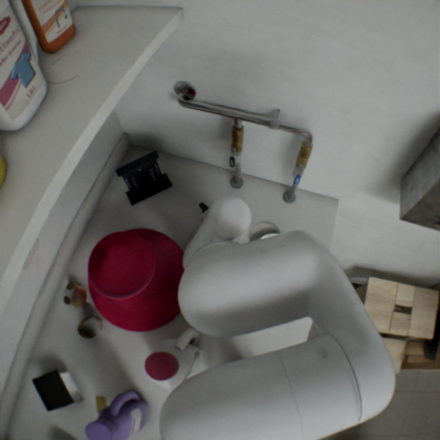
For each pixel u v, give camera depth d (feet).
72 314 2.370
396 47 1.402
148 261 2.172
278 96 2.080
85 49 1.511
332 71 1.734
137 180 2.849
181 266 2.529
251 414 0.477
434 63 1.355
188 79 2.229
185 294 0.799
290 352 0.612
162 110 2.654
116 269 2.142
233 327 0.768
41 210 1.034
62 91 1.334
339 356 0.548
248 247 0.860
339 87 1.815
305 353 0.589
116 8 1.751
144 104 2.661
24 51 1.068
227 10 1.621
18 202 1.025
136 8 1.722
